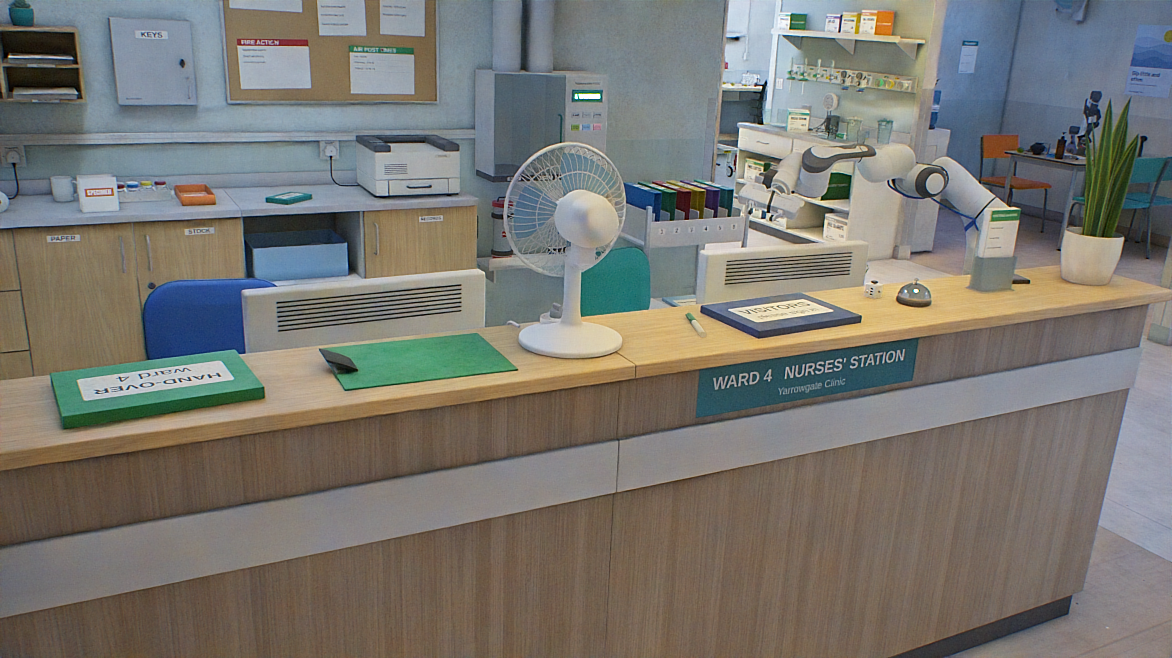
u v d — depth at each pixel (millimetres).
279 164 4521
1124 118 2623
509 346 1985
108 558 1600
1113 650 2941
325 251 4329
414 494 1830
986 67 9730
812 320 2196
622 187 2013
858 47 7855
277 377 1764
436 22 4640
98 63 4064
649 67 5259
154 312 2815
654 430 2066
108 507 1587
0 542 1526
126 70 4043
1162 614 3137
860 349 2279
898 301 2430
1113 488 3998
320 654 1853
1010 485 2713
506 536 1971
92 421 1533
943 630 2772
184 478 1631
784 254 2619
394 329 2165
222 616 1737
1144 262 8075
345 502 1768
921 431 2468
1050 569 2934
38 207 3860
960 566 2718
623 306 3512
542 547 2022
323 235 4601
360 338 2132
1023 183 8871
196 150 4339
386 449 1788
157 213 3863
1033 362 2596
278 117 4458
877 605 2598
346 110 4589
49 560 1557
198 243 3987
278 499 1711
